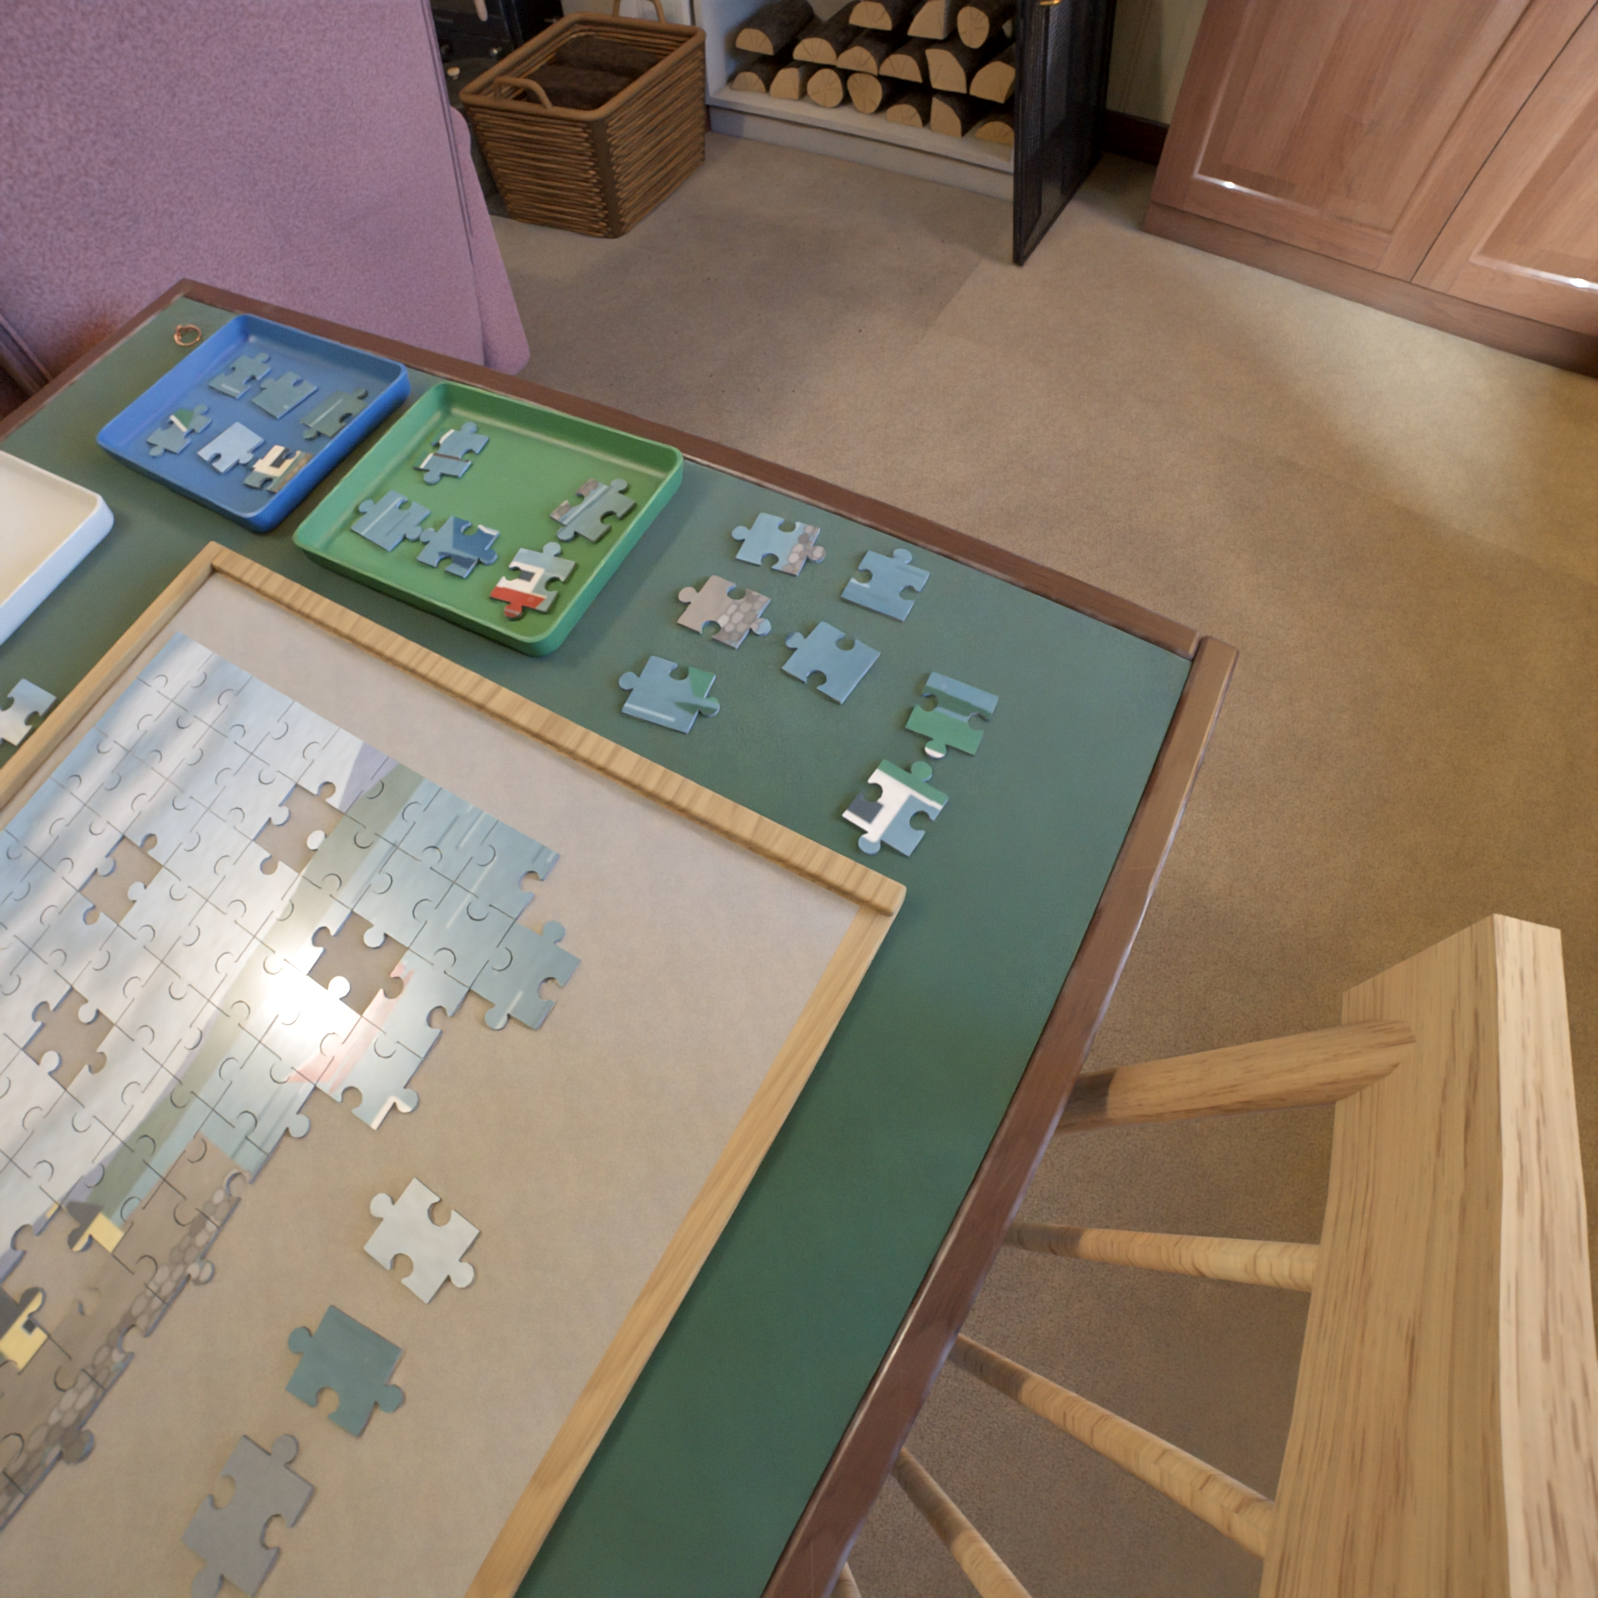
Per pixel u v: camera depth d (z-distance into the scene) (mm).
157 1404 315
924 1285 335
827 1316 332
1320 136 1473
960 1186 352
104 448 555
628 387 1626
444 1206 348
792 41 2019
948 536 500
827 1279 338
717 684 464
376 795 432
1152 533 1418
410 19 855
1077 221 1838
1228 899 1138
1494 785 1190
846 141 1942
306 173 846
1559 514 1417
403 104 903
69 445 590
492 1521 295
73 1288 335
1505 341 1600
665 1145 357
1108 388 1579
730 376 1625
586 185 1743
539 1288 333
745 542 503
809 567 495
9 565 534
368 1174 354
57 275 688
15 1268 339
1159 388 1577
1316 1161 984
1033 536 1421
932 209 1870
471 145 1863
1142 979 1099
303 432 570
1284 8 1359
